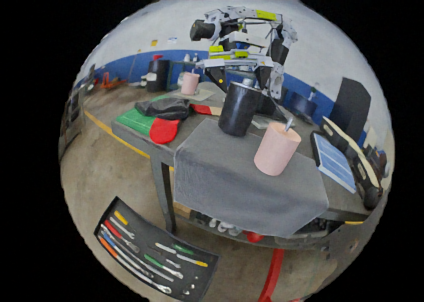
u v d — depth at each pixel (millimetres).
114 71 3234
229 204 280
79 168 729
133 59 2869
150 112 306
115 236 374
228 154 277
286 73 2366
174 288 282
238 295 453
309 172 300
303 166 314
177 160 249
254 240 642
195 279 370
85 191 626
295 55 2040
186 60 2633
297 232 612
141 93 2727
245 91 264
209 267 448
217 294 449
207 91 607
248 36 201
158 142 248
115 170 1010
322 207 219
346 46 990
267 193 233
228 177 237
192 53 2601
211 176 247
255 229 312
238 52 247
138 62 2929
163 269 363
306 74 2206
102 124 1449
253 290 499
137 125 274
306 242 581
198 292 301
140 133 259
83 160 842
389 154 1062
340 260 92
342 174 312
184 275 374
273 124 239
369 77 1013
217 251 773
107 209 447
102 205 673
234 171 241
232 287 524
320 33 1295
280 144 215
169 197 555
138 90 2896
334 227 737
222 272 633
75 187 527
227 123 305
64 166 454
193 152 251
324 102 2383
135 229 477
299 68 2190
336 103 2165
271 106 481
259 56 269
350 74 1579
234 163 259
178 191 311
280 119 497
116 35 1859
